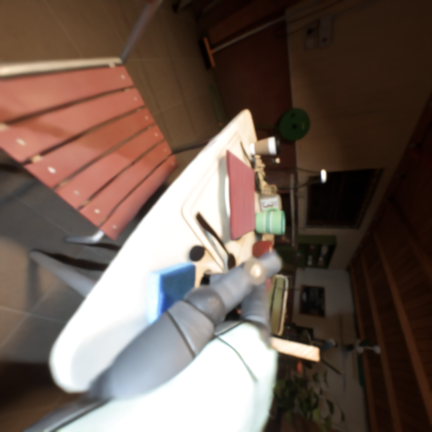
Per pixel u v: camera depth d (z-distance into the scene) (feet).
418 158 4.818
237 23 4.028
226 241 1.184
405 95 4.255
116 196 1.298
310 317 12.053
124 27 2.365
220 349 0.167
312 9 3.579
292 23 3.919
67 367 0.320
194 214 0.825
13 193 1.422
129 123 1.353
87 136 1.044
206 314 0.204
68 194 0.963
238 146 1.400
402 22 3.216
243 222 1.267
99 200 1.164
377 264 8.365
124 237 2.743
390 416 5.234
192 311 0.196
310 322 11.799
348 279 12.870
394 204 6.620
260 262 0.305
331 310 11.796
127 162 1.375
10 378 1.333
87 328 0.369
